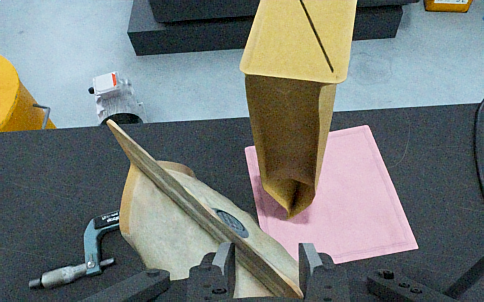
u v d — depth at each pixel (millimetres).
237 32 1711
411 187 488
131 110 1480
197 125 564
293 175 398
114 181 525
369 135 532
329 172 507
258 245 253
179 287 144
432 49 1702
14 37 1956
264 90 295
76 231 492
